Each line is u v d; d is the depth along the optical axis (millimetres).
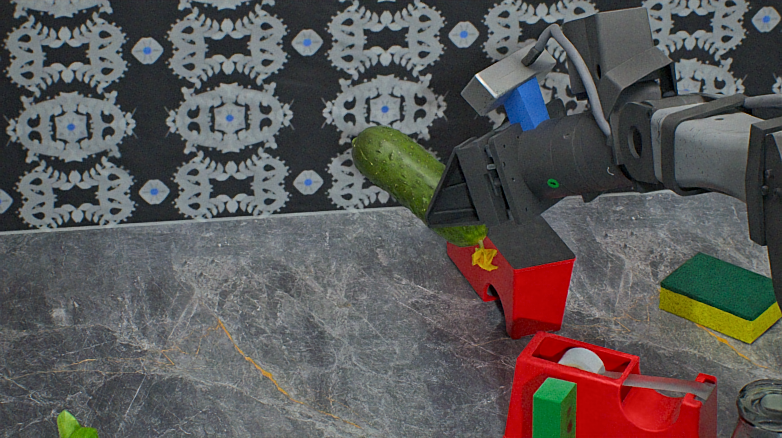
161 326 1874
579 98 1538
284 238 2019
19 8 1902
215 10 1934
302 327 1876
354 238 2021
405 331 1873
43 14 1909
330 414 1755
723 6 2017
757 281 1896
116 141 1986
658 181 1429
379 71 1993
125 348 1841
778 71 2063
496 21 1986
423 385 1796
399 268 1972
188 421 1743
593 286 1948
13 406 1758
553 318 1864
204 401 1769
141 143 1991
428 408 1765
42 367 1812
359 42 1974
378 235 2027
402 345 1852
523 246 1845
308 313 1898
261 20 1947
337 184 2048
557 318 1866
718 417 1760
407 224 2047
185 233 2025
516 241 1852
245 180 2029
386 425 1742
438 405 1769
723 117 1389
